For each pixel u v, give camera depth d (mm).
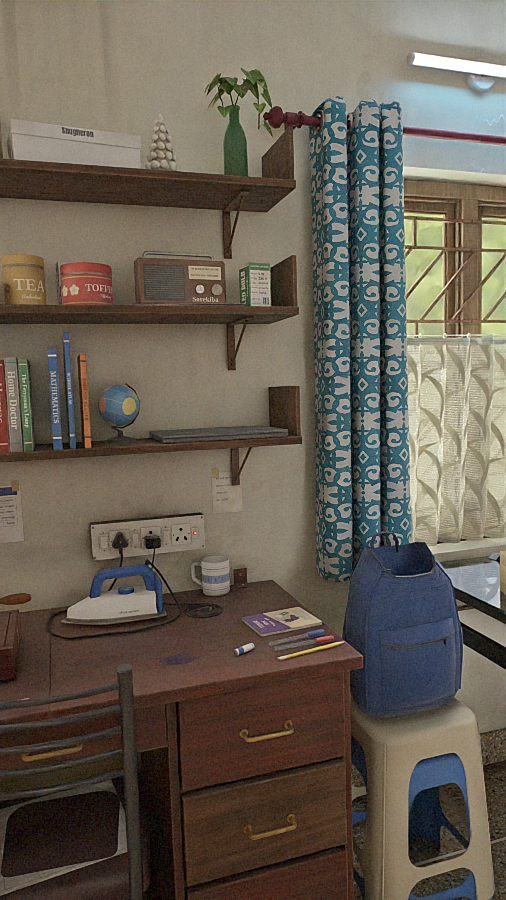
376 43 1861
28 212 1615
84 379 1479
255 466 1863
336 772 1365
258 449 1861
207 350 1788
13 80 1578
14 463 1658
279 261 1830
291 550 1922
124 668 1092
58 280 1586
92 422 1710
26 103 1591
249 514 1870
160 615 1587
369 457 1790
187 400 1784
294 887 1359
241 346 1818
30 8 1575
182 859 1293
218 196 1633
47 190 1541
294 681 1315
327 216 1703
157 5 1666
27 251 1623
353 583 1580
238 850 1310
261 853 1327
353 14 1832
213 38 1717
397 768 1460
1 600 1359
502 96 2006
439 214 2129
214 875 1299
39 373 1657
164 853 1420
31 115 1597
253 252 1804
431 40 1914
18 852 1257
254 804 1312
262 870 1342
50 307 1431
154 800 1542
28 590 1697
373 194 1723
